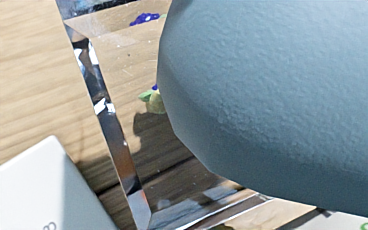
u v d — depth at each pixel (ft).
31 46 0.428
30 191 0.408
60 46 0.440
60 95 0.443
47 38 0.434
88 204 0.434
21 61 0.424
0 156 0.419
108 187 0.473
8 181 0.399
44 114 0.436
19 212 0.404
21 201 0.405
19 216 0.405
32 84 0.430
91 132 0.459
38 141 0.435
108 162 0.468
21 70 0.424
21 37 0.423
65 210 0.424
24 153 0.407
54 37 0.437
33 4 0.427
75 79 0.449
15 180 0.402
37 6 0.428
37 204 0.412
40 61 0.432
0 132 0.418
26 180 0.406
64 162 0.421
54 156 0.417
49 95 0.438
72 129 0.449
